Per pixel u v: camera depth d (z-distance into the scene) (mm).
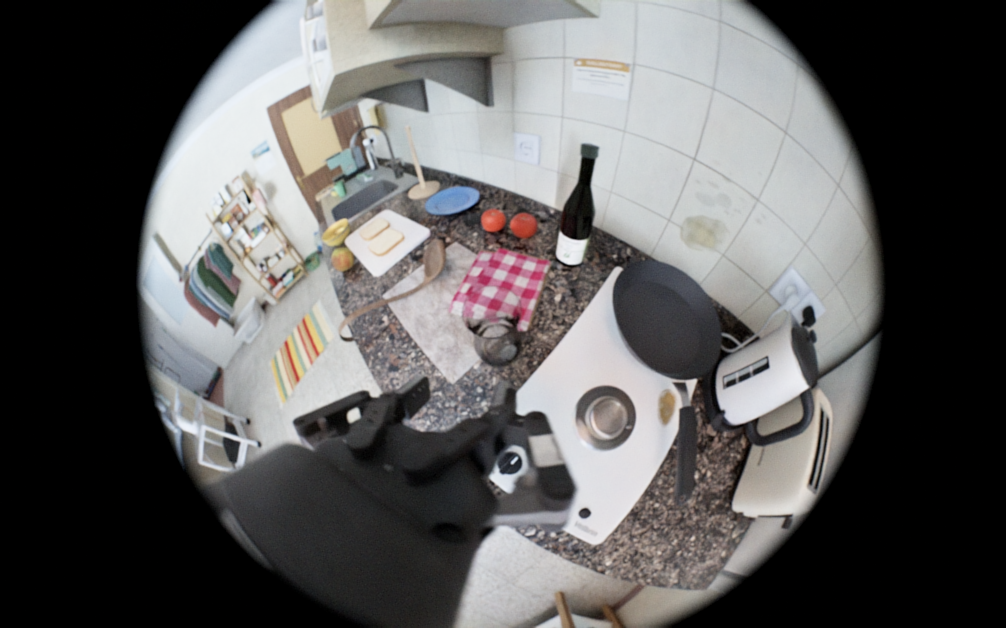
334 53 100
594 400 295
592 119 332
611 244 501
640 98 235
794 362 94
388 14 84
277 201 1258
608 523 161
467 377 339
